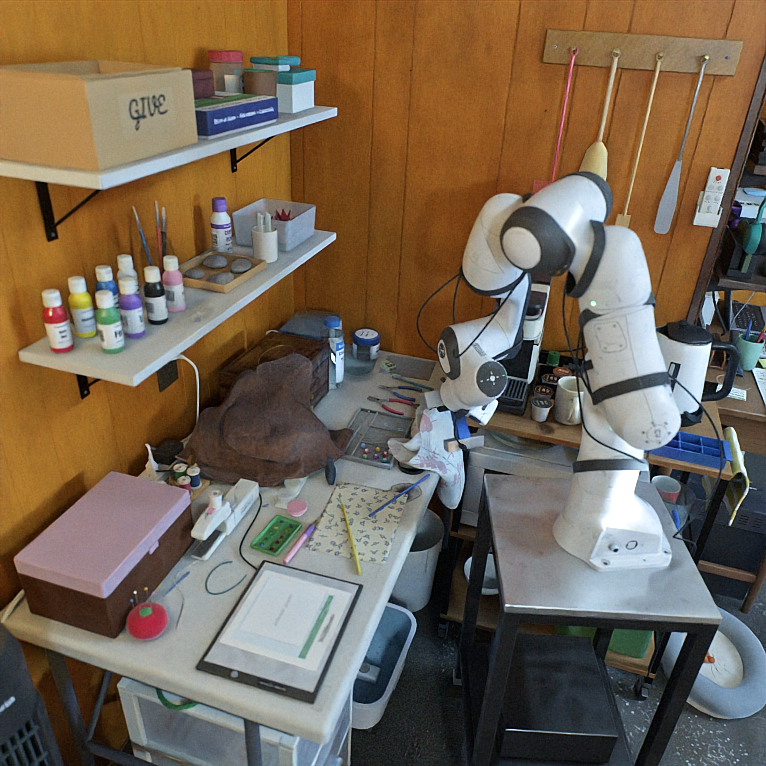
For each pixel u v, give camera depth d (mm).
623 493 1198
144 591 1140
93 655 1065
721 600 2205
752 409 1839
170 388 1513
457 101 1661
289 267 1478
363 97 1728
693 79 1486
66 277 1139
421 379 1895
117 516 1155
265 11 1589
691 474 2201
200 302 1273
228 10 1443
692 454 1484
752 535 2084
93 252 1190
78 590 1044
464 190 1759
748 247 1567
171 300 1216
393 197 1828
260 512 1370
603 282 998
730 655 1971
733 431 1688
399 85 1686
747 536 2091
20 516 1145
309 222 1941
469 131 1686
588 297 1028
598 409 1178
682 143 1514
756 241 1547
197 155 1061
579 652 1609
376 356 1980
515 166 1691
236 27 1485
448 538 2327
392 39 1641
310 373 1617
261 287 1366
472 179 1739
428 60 1638
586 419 1202
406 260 1902
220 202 1441
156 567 1164
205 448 1488
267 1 1589
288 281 2015
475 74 1620
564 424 1611
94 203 1169
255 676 1029
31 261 1060
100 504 1180
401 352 2049
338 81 1729
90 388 1253
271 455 1430
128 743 1618
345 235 1925
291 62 1449
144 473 1412
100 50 1113
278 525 1334
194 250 1497
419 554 1954
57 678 1163
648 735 1359
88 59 1092
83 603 1057
